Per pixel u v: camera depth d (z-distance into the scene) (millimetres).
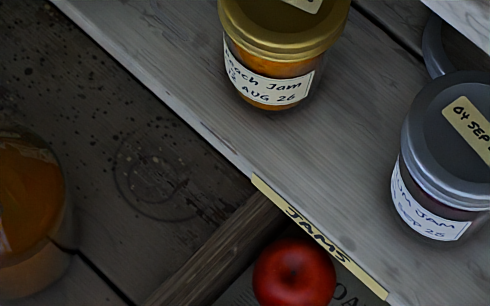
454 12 367
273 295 877
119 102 1013
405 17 683
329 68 664
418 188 562
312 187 630
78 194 972
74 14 676
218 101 650
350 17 681
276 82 597
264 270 883
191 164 991
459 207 536
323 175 634
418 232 609
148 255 951
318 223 621
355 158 639
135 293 936
